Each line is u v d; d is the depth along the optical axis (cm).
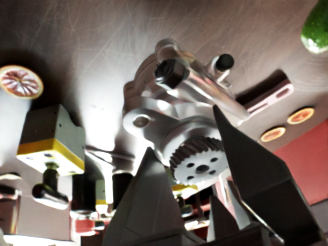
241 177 8.0
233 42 23.3
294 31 22.8
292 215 7.7
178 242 7.7
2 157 36.9
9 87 22.4
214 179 70.8
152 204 13.1
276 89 30.5
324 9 15.1
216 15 20.1
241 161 8.6
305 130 49.5
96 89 26.2
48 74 22.6
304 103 37.8
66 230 89.8
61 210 91.8
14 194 52.9
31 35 18.0
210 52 24.2
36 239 67.7
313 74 30.5
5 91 22.6
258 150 8.4
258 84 30.6
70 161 26.6
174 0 18.2
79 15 17.7
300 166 78.4
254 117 38.9
